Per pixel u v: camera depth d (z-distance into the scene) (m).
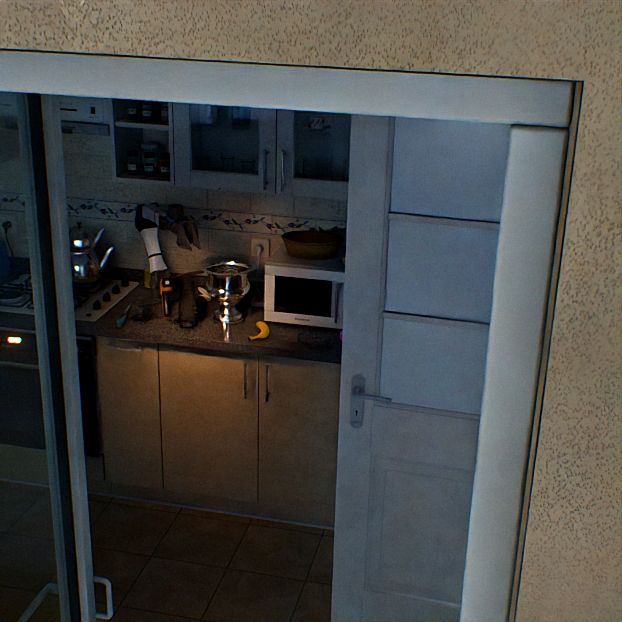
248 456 4.157
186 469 4.251
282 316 4.098
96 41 0.605
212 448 4.182
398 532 3.409
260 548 4.130
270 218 4.364
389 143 2.926
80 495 2.047
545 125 0.633
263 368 3.987
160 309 4.254
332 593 3.577
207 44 0.591
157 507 4.402
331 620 3.623
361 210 3.021
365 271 3.090
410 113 0.648
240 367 4.008
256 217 4.377
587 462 0.635
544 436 0.635
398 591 3.507
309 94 0.658
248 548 4.128
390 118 2.898
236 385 4.043
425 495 3.326
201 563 4.021
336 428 4.013
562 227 0.597
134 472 4.319
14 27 0.614
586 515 0.649
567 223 0.582
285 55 0.583
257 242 4.392
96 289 4.448
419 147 2.919
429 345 3.139
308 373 3.949
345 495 3.410
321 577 3.955
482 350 3.096
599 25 0.539
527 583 0.679
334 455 4.062
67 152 4.465
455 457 3.240
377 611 3.551
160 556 4.059
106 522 4.281
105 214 4.538
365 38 0.569
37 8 0.606
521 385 0.700
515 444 0.718
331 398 3.968
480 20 0.551
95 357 4.170
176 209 3.980
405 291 3.096
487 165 2.883
